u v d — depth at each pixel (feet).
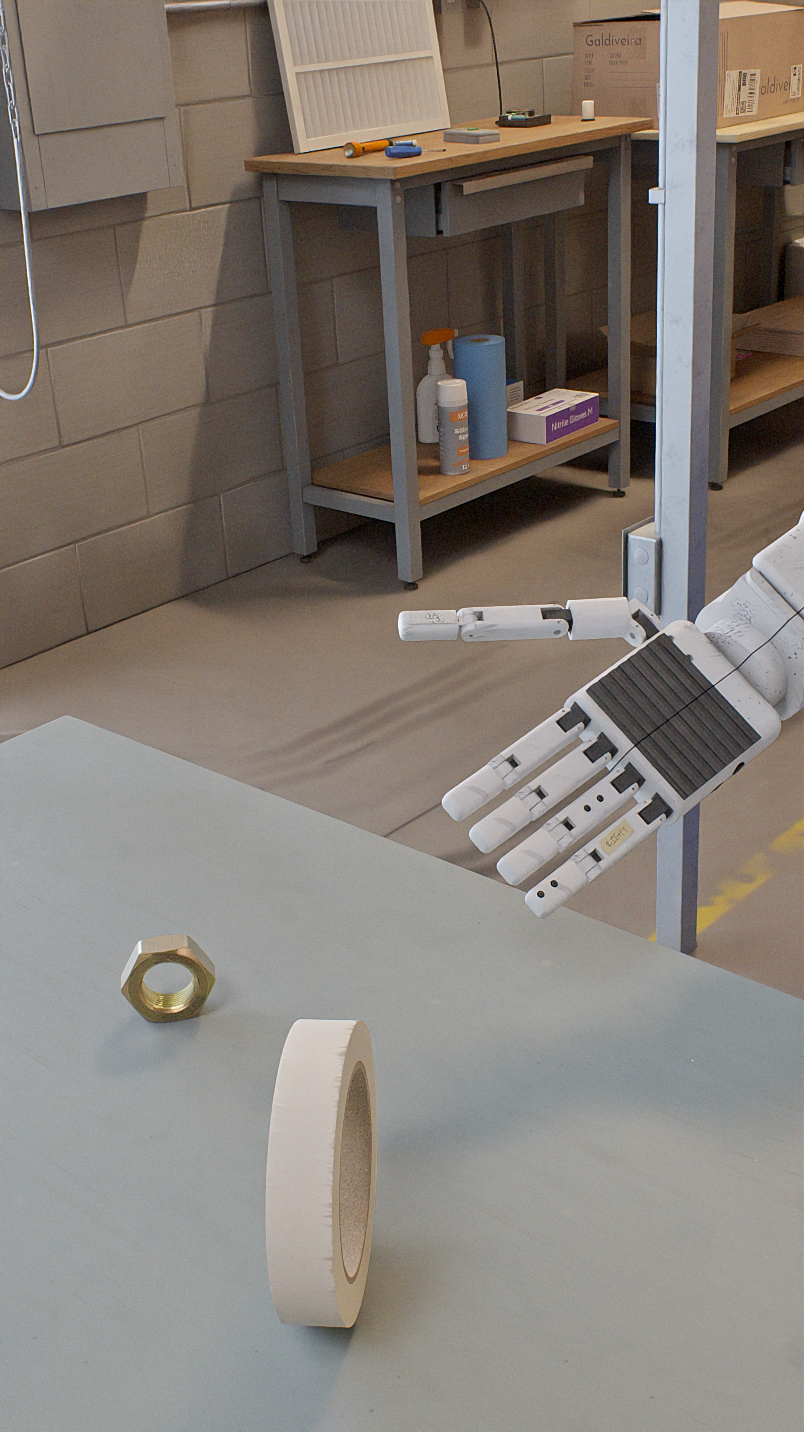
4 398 10.511
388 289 11.058
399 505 11.691
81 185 10.173
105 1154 2.402
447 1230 2.221
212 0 10.933
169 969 2.836
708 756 2.652
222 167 11.389
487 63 13.161
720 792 8.884
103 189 10.302
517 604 11.581
